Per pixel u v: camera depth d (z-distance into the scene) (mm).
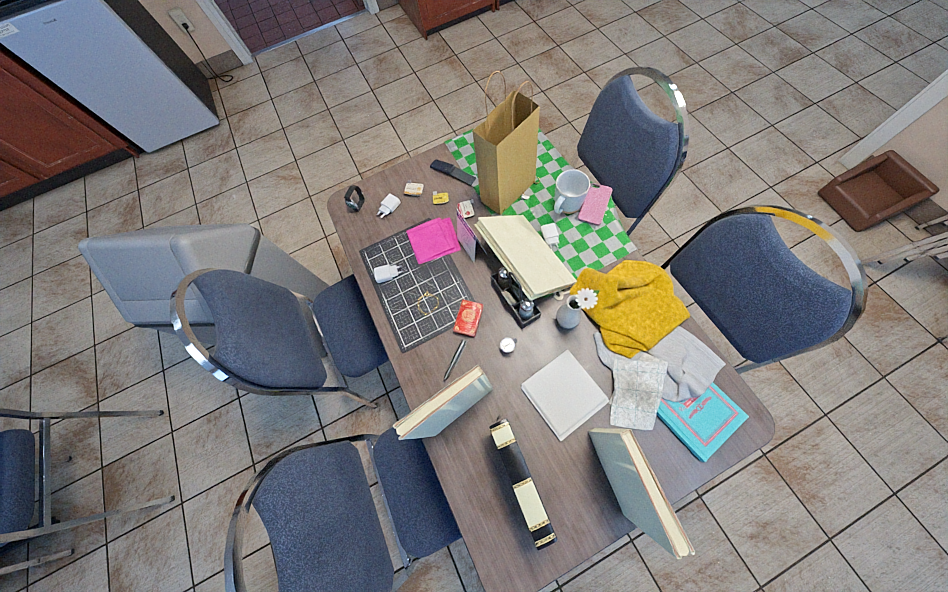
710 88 2156
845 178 1692
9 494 1112
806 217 777
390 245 1017
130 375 1726
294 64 2541
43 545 1468
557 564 706
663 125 978
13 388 1746
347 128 2257
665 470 754
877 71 2111
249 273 1189
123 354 1772
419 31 2565
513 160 879
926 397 1433
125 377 1724
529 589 694
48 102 1852
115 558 1430
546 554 713
